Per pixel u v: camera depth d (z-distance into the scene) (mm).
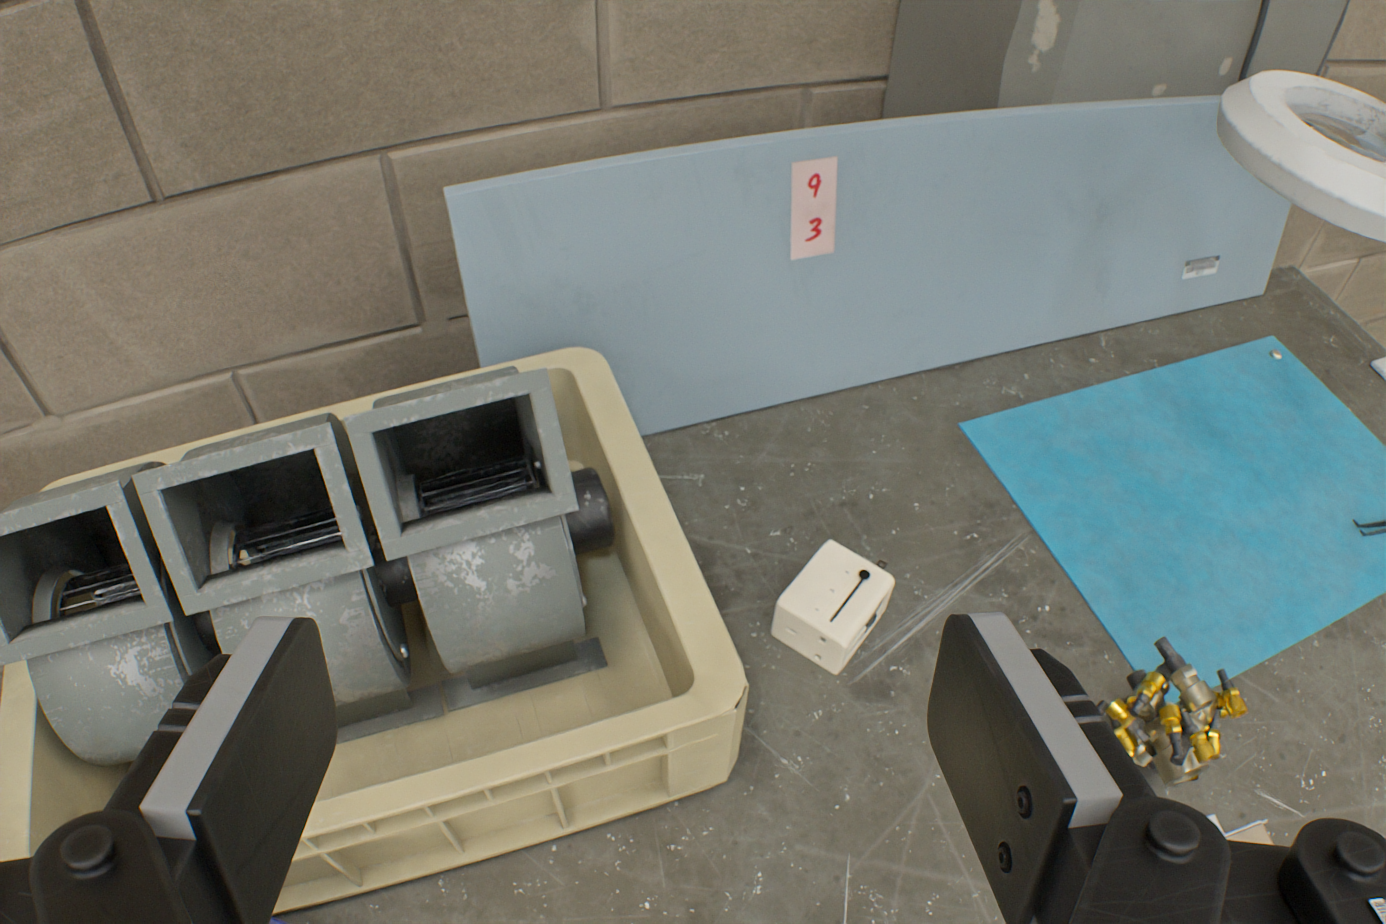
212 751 80
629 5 686
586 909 454
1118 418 712
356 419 390
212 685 96
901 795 501
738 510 641
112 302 710
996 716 96
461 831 452
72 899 60
